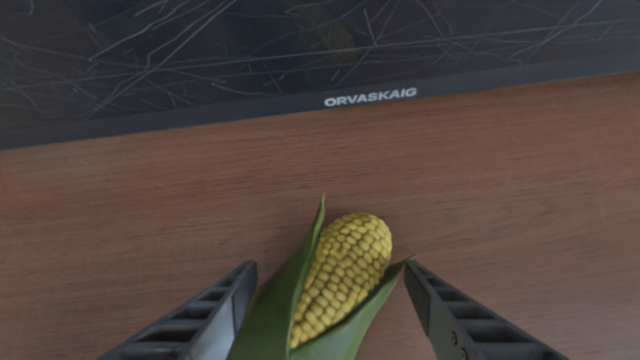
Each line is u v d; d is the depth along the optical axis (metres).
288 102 0.153
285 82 0.139
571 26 0.125
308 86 0.143
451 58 0.135
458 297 0.107
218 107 0.152
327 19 0.111
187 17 0.106
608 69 0.153
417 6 0.110
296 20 0.111
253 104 0.152
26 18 0.101
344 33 0.118
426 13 0.113
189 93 0.140
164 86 0.135
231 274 0.126
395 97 0.158
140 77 0.129
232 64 0.127
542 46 0.134
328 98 0.153
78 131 0.159
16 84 0.126
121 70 0.124
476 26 0.120
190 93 0.140
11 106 0.137
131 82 0.131
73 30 0.106
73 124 0.153
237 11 0.105
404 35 0.121
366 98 0.156
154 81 0.131
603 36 0.132
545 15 0.119
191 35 0.112
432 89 0.154
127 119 0.154
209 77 0.132
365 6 0.108
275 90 0.144
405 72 0.141
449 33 0.122
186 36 0.112
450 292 0.110
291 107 0.157
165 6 0.101
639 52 0.144
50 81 0.126
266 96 0.147
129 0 0.098
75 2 0.097
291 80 0.138
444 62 0.137
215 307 0.099
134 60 0.120
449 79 0.149
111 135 0.165
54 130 0.156
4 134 0.156
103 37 0.110
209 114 0.156
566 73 0.153
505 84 0.156
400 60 0.133
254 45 0.119
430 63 0.137
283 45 0.120
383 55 0.130
